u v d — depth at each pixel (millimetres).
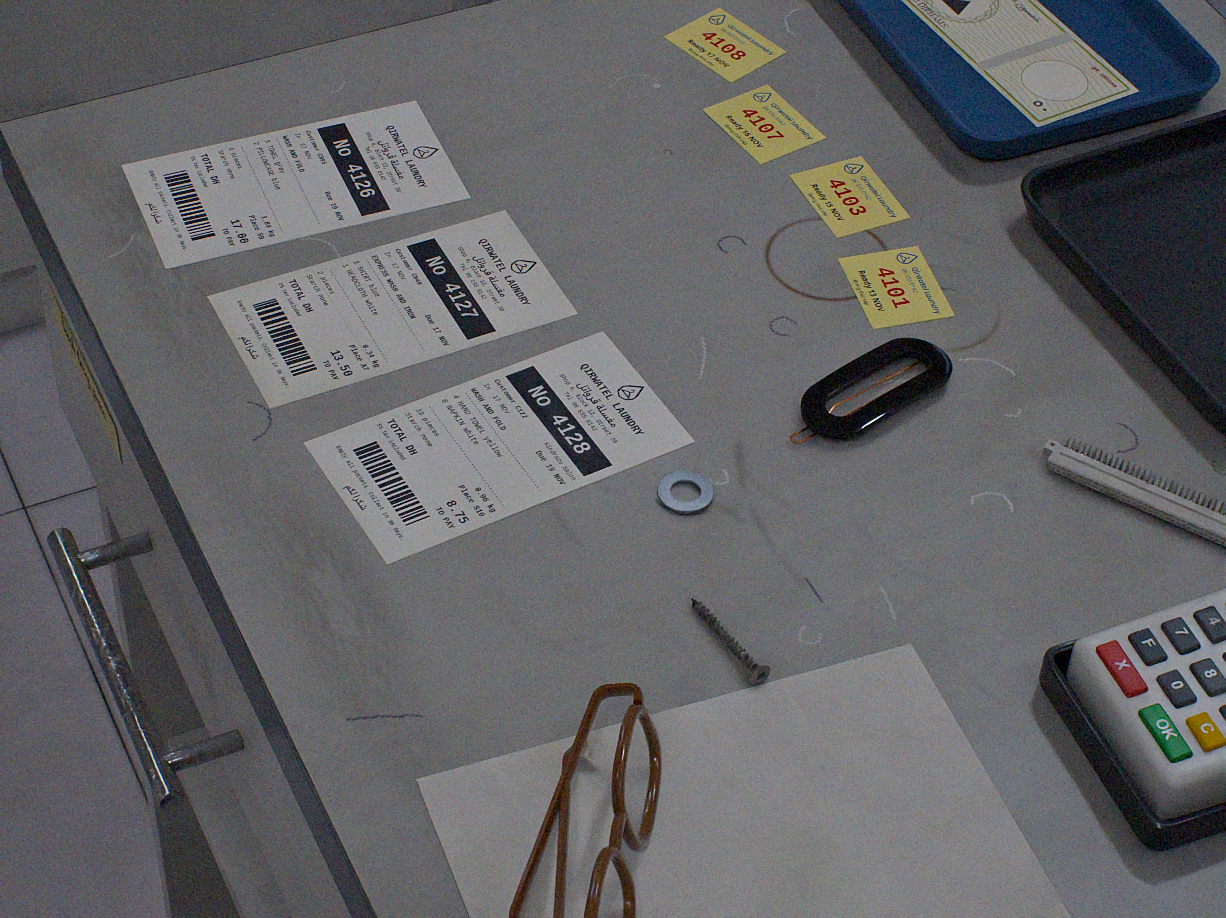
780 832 946
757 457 1084
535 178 1211
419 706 982
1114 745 962
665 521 1056
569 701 987
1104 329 1150
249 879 1496
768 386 1116
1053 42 1296
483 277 1158
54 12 2190
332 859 955
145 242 1167
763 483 1074
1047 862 941
